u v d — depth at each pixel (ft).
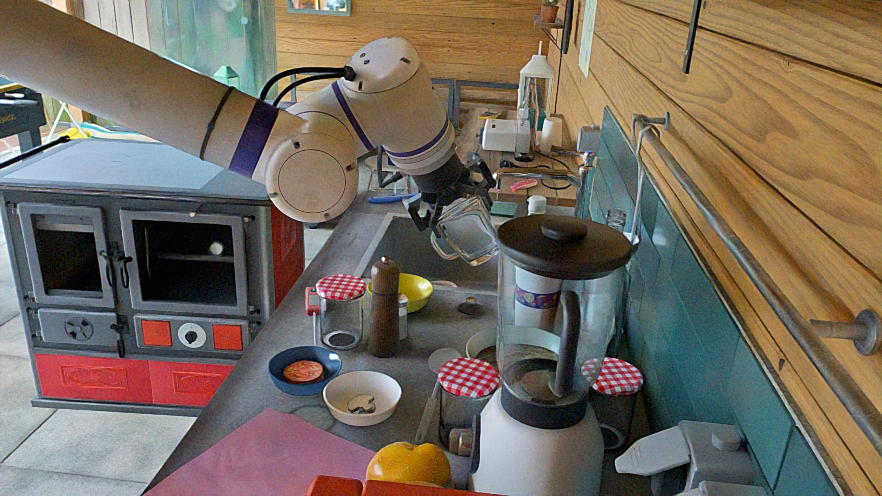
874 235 1.599
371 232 5.697
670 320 3.212
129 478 7.137
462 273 6.223
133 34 19.732
